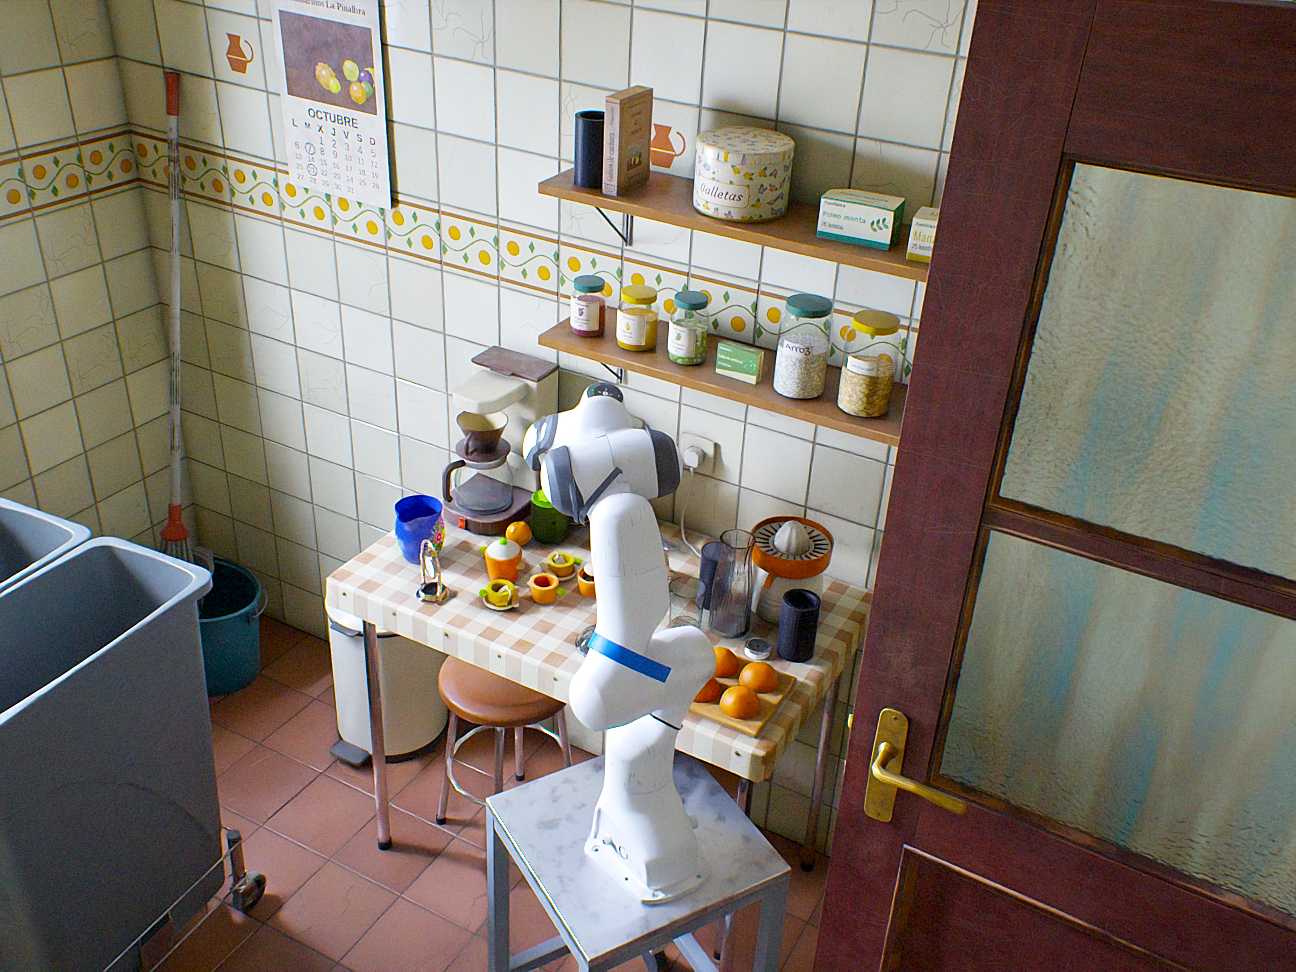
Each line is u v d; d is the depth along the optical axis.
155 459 3.422
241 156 2.926
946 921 1.876
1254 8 1.193
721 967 2.524
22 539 2.507
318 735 3.244
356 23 2.598
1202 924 1.650
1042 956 1.816
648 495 1.956
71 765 2.151
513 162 2.570
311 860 2.897
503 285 2.719
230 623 3.243
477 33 2.483
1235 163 1.253
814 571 2.396
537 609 2.475
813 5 2.143
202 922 2.744
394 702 3.078
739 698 2.210
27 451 3.068
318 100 2.731
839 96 2.186
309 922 2.753
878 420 2.233
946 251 1.426
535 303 2.697
